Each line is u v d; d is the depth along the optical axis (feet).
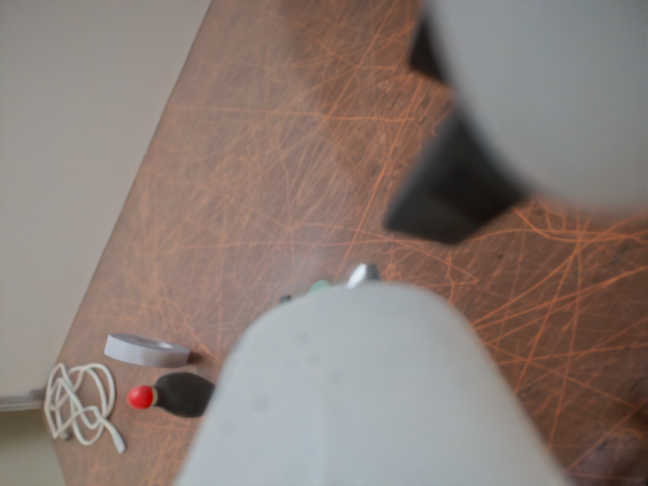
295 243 0.670
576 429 0.381
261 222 0.738
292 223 0.682
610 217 0.386
